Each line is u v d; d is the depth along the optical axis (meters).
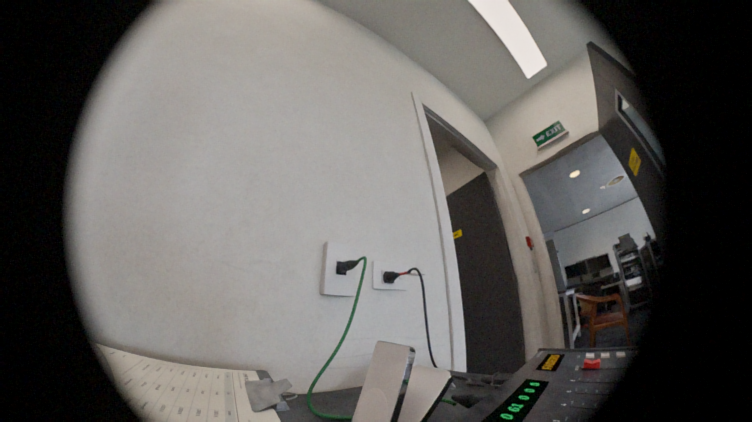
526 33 1.193
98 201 0.217
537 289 1.262
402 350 0.189
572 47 1.144
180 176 0.339
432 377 0.203
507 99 1.904
